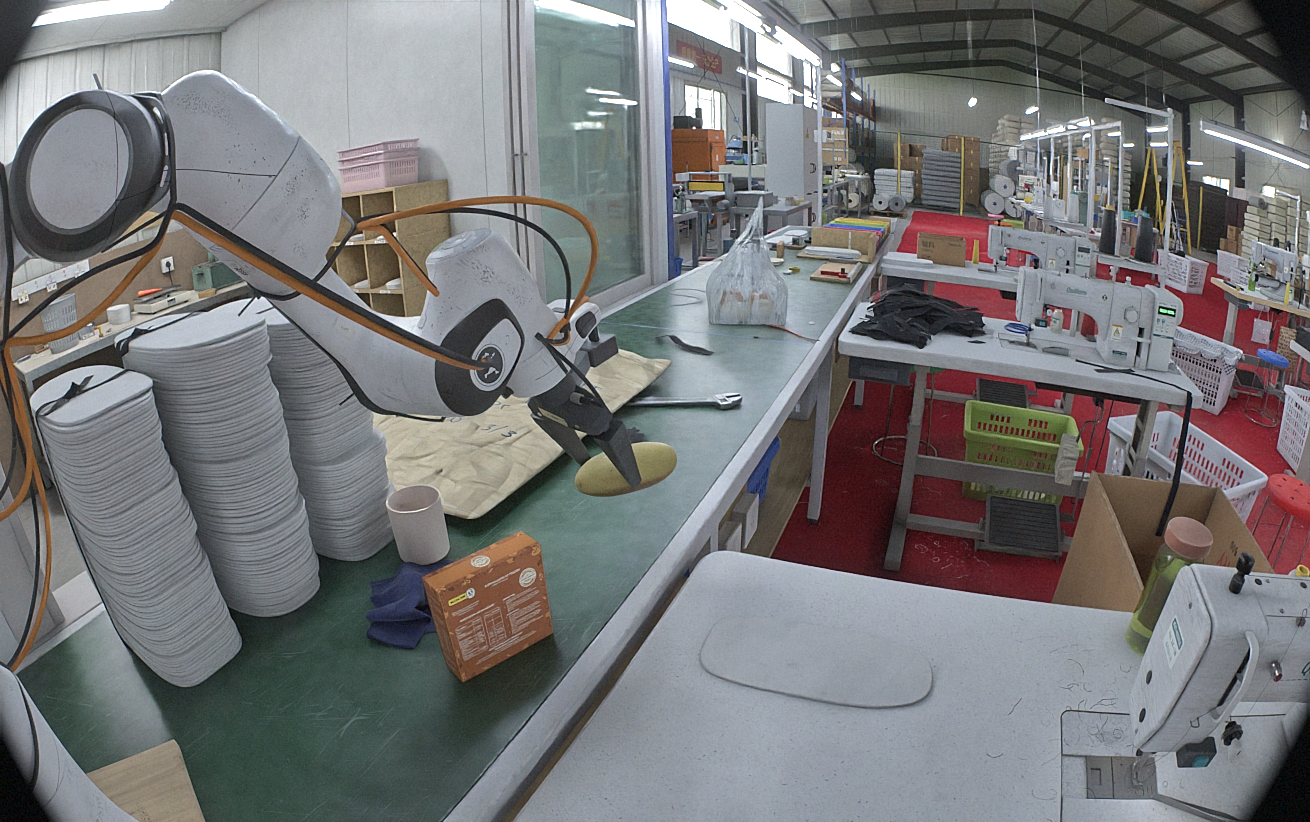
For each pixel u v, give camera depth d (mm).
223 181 345
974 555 2084
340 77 2929
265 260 335
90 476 486
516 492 1072
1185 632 382
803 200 6402
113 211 253
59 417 480
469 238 589
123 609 565
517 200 484
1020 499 2128
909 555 2126
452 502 976
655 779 558
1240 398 3285
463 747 580
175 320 726
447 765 555
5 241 236
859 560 2126
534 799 533
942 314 1930
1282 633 305
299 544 760
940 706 609
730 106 12890
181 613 596
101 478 501
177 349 595
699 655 723
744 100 13569
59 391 566
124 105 242
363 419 871
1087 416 3132
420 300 2859
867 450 2892
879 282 3543
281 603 749
